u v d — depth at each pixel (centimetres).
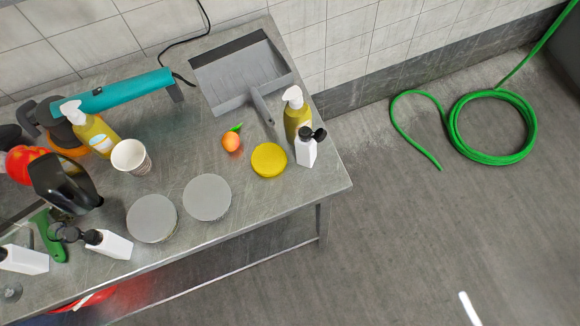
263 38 123.1
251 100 115.6
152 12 113.8
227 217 103.5
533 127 201.8
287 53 121.5
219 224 102.9
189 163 109.5
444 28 178.8
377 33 163.1
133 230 98.8
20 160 100.1
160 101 117.1
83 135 98.3
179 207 105.0
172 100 117.1
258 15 130.0
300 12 136.1
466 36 192.3
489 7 177.8
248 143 111.0
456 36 188.8
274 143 108.3
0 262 87.4
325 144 109.9
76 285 98.8
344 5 141.3
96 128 99.1
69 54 115.6
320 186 105.6
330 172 106.9
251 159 106.8
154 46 124.9
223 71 119.6
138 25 115.9
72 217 103.3
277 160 106.4
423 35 177.3
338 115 213.7
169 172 108.8
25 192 108.4
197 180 102.9
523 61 173.6
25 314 96.8
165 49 123.2
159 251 101.0
